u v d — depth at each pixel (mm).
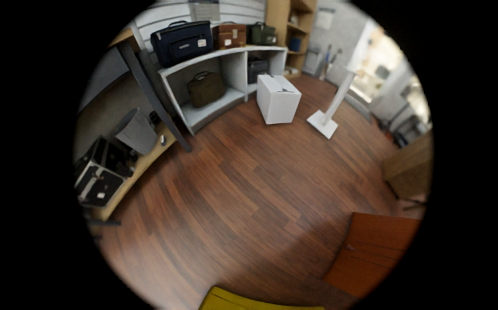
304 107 1031
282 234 489
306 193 606
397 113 750
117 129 308
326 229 478
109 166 273
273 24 598
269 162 707
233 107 980
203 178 642
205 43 372
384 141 918
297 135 826
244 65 671
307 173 671
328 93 1341
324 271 321
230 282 320
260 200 590
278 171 678
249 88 982
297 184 636
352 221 455
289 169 685
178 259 355
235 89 971
